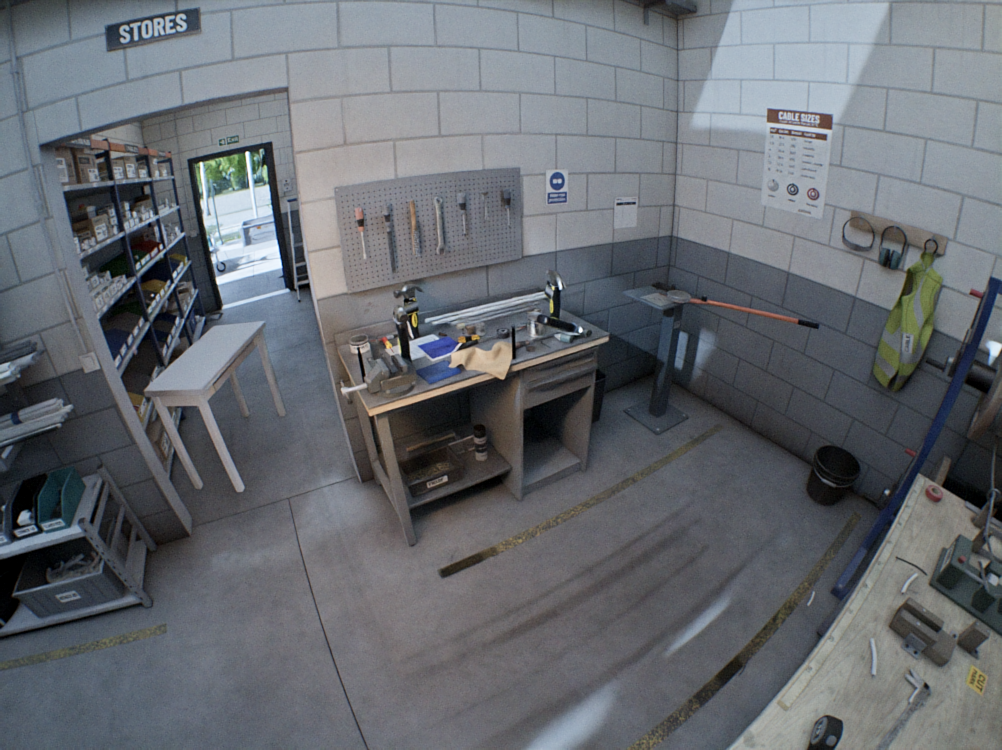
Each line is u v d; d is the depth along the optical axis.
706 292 2.802
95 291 1.796
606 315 2.893
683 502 2.193
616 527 2.085
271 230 7.115
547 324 1.883
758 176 2.173
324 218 1.763
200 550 1.866
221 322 4.847
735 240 2.471
